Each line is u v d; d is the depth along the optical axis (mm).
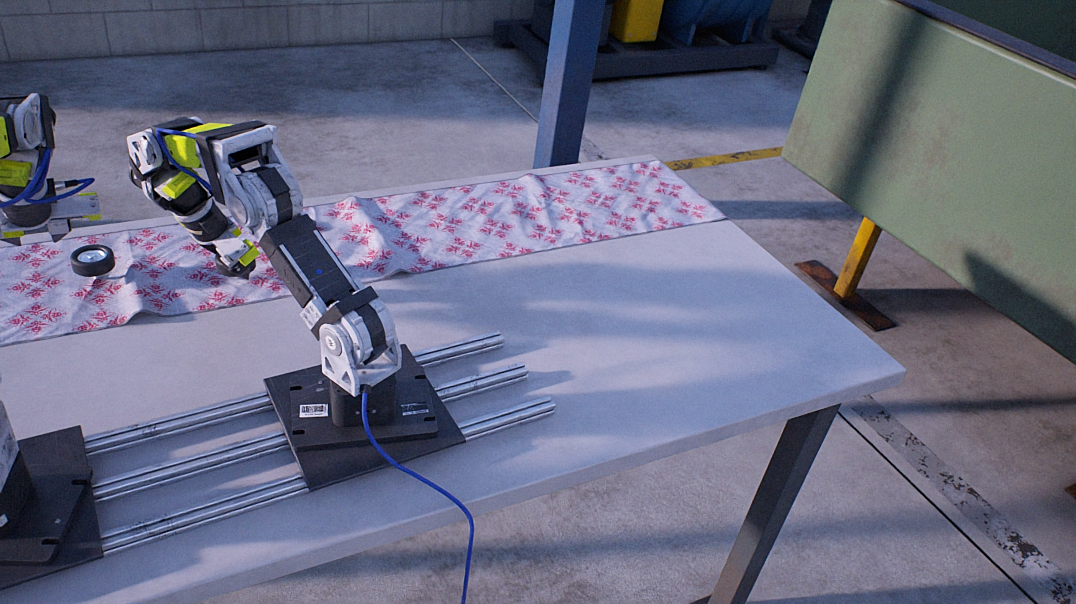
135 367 1128
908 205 2313
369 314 975
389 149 3344
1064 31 2892
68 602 847
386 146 3362
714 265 1497
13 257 1291
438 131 3524
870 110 2372
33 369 1104
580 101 2807
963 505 2122
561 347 1263
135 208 2800
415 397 1091
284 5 3968
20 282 1244
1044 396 2522
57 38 3632
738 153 3675
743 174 3514
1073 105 1869
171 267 1314
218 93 3586
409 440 1041
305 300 993
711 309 1386
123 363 1132
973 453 2283
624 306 1366
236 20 3913
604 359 1251
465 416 1122
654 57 4205
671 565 1876
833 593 1864
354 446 1023
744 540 1614
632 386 1209
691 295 1413
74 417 1045
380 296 1315
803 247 3080
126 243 1350
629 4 4170
